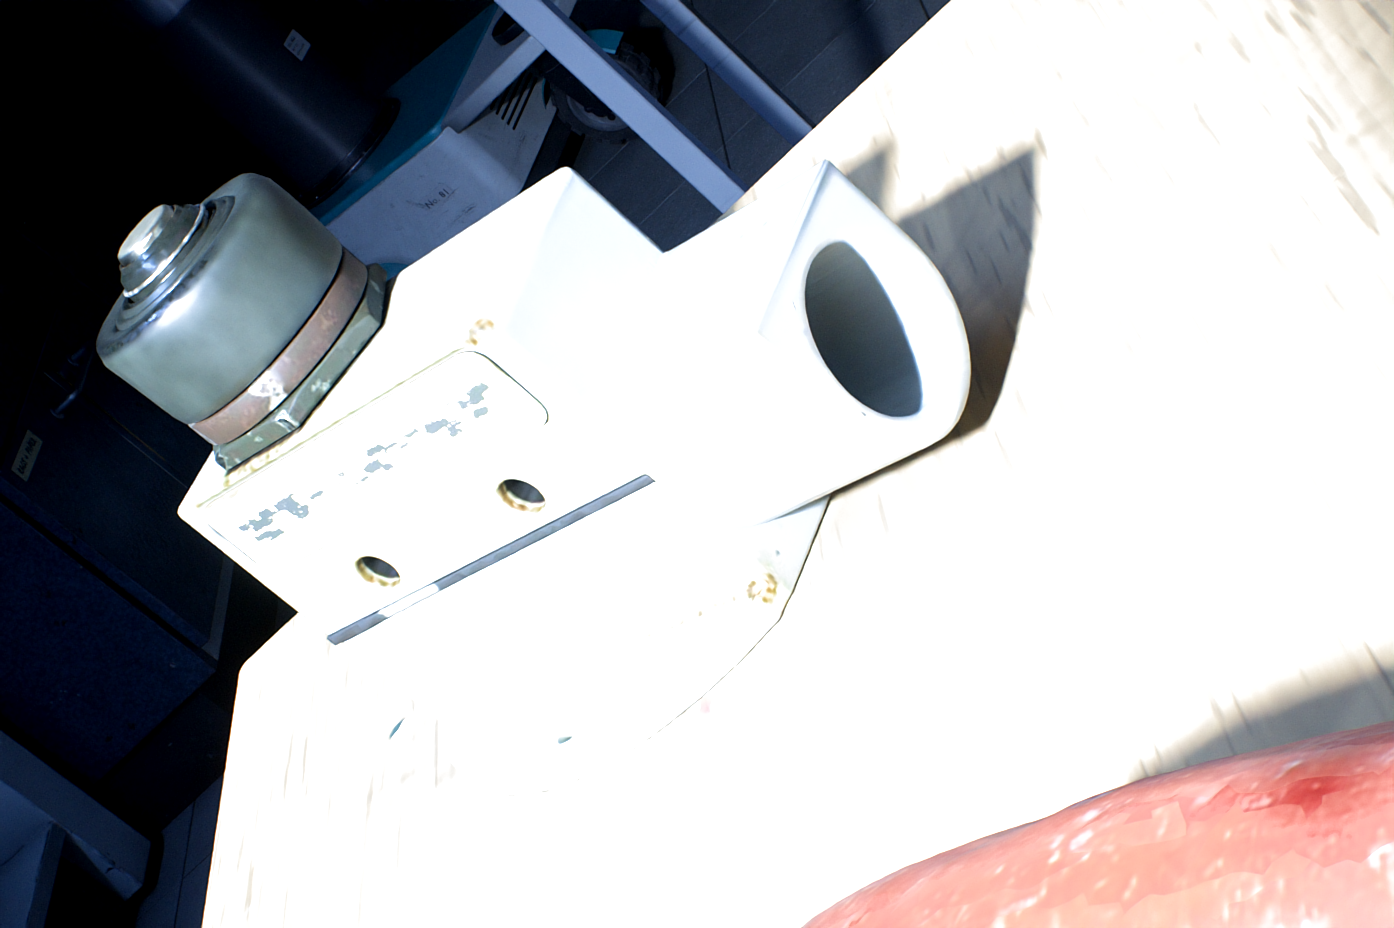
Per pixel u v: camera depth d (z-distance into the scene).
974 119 0.383
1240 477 0.272
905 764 0.283
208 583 3.315
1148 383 0.298
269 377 0.333
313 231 0.338
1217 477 0.275
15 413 3.270
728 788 0.307
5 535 3.138
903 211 0.380
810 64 3.433
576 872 0.321
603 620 0.340
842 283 0.320
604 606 0.338
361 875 0.367
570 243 0.321
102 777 3.282
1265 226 0.301
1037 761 0.265
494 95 3.629
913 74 0.412
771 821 0.295
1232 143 0.320
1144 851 0.170
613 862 0.316
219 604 3.354
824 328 0.326
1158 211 0.323
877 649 0.303
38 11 4.966
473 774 0.352
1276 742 0.239
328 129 3.796
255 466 0.340
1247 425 0.277
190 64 3.745
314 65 3.794
